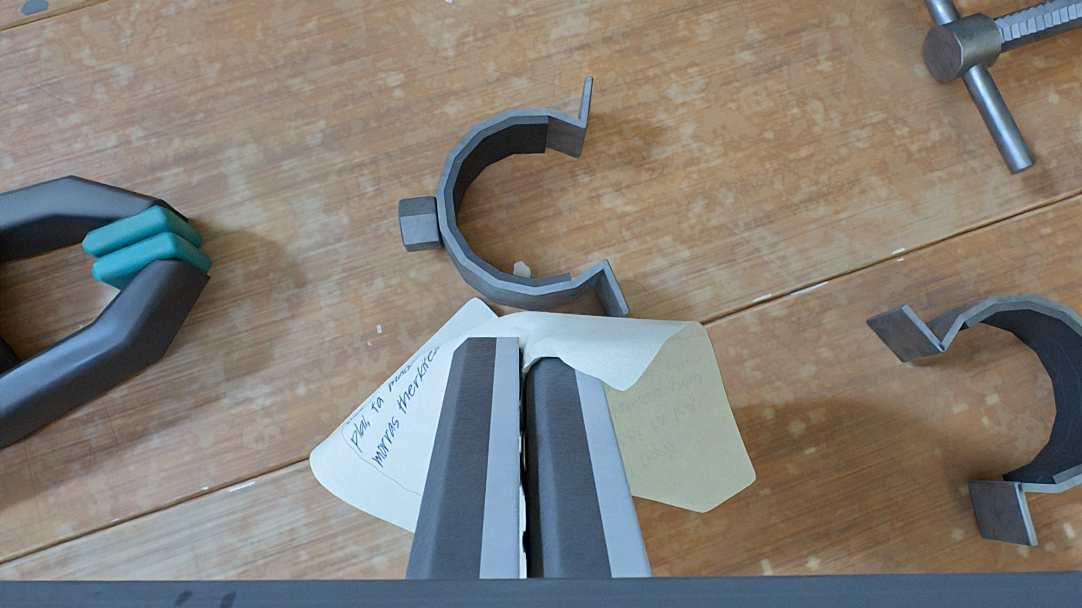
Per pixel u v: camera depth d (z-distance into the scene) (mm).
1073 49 207
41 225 167
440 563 57
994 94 188
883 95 202
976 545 179
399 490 149
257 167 190
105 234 163
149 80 194
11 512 171
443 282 186
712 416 168
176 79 194
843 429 183
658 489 169
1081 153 201
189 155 190
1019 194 198
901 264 192
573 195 192
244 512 173
